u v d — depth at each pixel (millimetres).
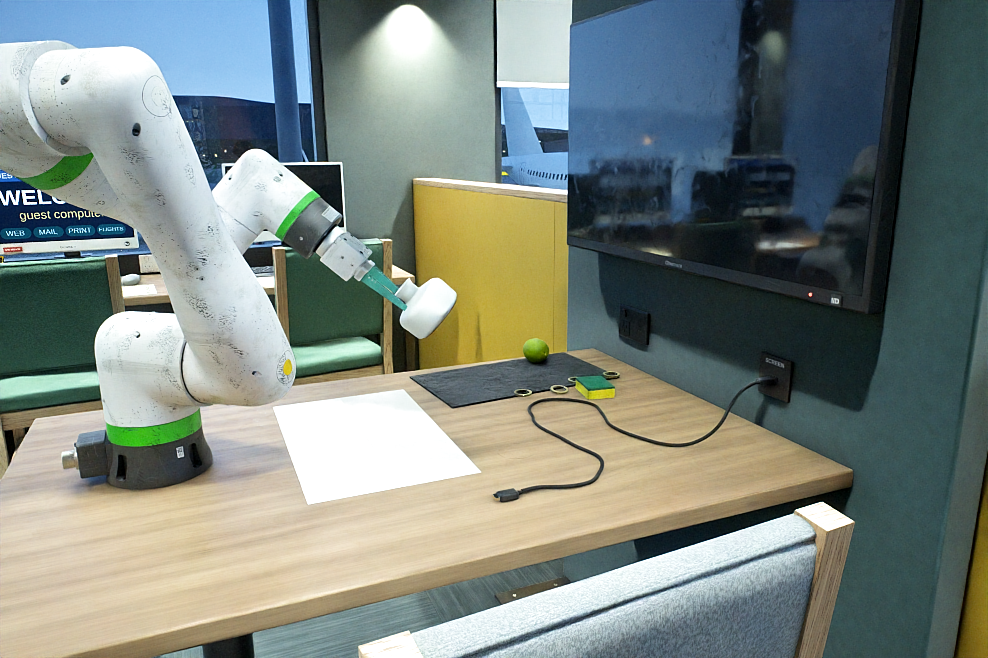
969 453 986
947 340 969
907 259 1011
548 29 3595
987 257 912
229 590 833
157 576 862
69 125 777
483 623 490
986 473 1040
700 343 1450
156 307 3100
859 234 1002
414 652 460
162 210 840
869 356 1085
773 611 605
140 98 768
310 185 3161
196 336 957
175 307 944
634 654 537
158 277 2979
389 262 2666
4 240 2772
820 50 1030
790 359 1232
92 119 764
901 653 1086
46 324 2273
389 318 2738
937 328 980
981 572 1062
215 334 951
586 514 998
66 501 1052
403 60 3378
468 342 3014
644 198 1464
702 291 1428
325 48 3236
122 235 2922
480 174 3645
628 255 1540
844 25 990
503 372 1632
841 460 1153
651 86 1404
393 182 3485
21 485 1104
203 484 1101
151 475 1086
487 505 1027
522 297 2466
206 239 890
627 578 541
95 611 797
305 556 901
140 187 817
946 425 982
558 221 2169
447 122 3522
